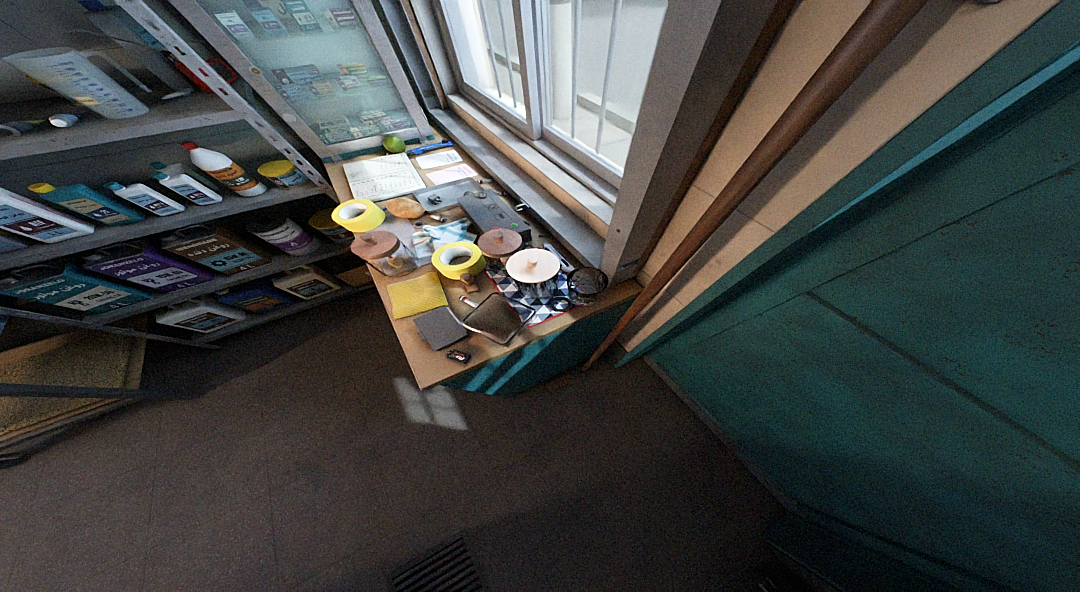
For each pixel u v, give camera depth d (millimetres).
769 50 260
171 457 1230
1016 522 472
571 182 787
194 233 1085
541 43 672
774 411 841
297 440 1268
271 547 1056
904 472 594
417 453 1238
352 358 1500
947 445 477
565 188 770
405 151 1095
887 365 483
